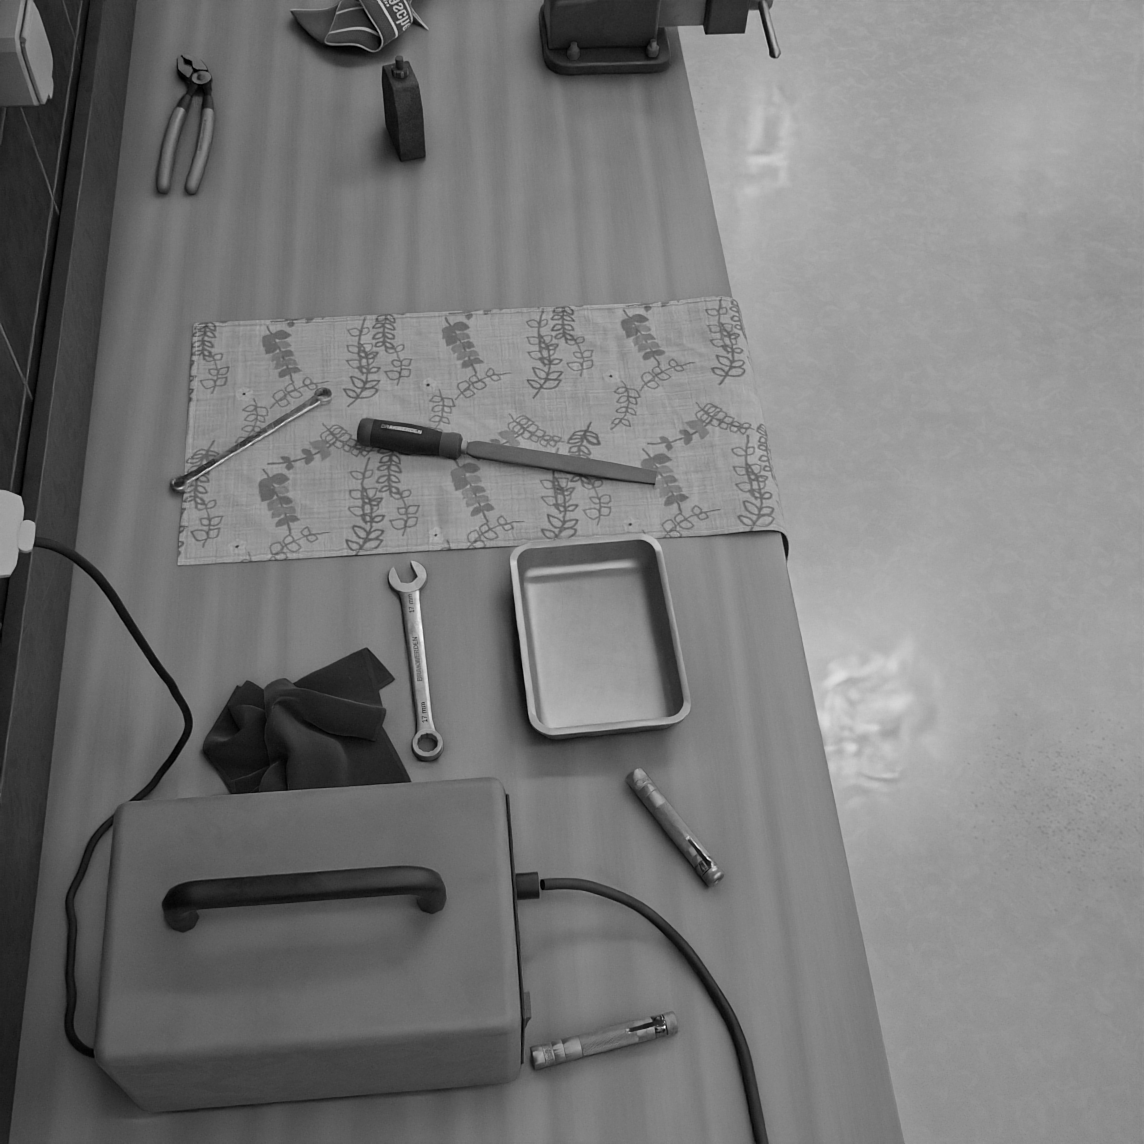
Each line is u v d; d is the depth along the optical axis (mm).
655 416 1539
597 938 1232
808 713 1354
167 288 1619
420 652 1371
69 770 1301
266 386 1546
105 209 1640
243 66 1826
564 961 1220
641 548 1421
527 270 1650
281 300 1614
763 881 1264
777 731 1343
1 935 1139
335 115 1782
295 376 1554
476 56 1850
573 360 1578
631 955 1225
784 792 1310
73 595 1400
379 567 1428
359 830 1098
